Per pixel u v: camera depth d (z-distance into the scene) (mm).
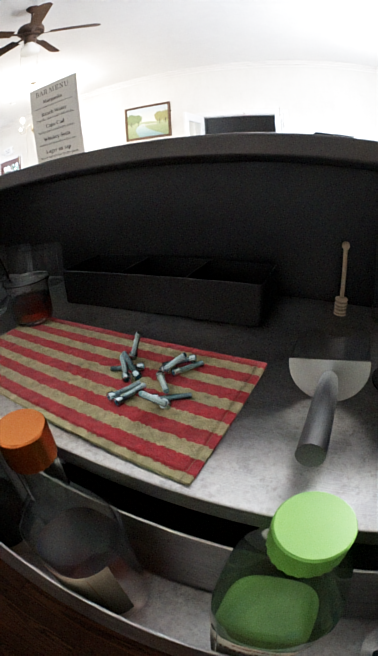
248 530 519
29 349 427
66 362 393
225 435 280
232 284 445
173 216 580
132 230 624
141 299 514
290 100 4337
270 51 3621
